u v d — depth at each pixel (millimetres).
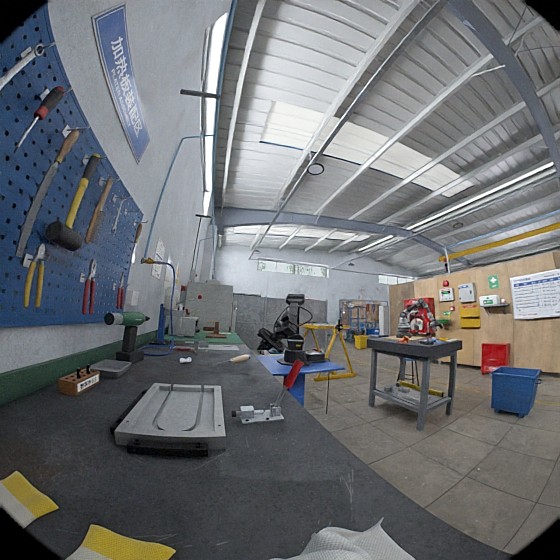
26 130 185
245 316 4969
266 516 147
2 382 178
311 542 90
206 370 778
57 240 336
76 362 466
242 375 759
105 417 294
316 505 166
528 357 1878
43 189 271
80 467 143
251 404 495
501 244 6060
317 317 5595
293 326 854
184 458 241
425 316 3726
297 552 94
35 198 255
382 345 1906
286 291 10168
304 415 443
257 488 197
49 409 236
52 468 112
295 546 103
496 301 2398
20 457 90
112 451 205
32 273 277
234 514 146
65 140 289
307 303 5581
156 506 131
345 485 201
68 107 268
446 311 3484
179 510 135
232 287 2817
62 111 257
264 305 5182
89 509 84
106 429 257
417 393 1643
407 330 1997
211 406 432
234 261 9612
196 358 965
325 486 203
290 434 354
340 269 11495
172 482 181
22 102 138
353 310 8656
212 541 100
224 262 9445
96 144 442
